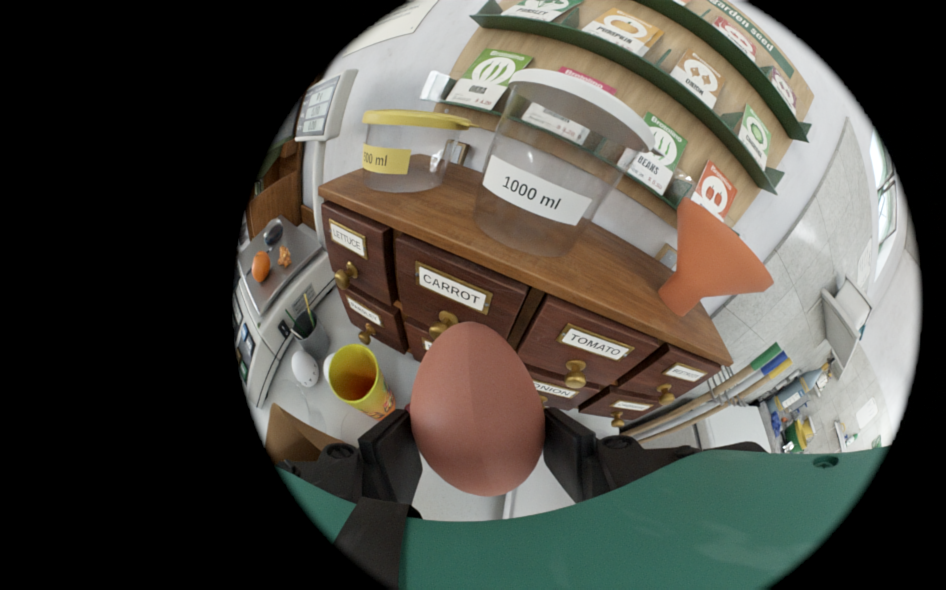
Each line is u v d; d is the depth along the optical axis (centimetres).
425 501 14.8
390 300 16.0
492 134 23.6
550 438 7.4
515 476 5.3
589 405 29.3
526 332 19.7
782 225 29.7
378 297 15.6
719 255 15.2
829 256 29.9
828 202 20.6
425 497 15.3
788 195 24.9
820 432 72.4
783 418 90.8
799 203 25.0
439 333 14.9
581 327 17.4
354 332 24.3
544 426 7.4
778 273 36.6
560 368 21.8
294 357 8.9
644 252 35.2
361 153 19.2
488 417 5.4
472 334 7.3
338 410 14.5
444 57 11.6
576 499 5.0
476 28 8.5
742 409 81.4
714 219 14.3
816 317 47.5
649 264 31.4
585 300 16.2
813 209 23.6
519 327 19.3
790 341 56.7
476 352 6.7
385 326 18.7
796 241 30.1
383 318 17.8
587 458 5.3
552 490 25.8
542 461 29.3
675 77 13.7
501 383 6.3
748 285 15.3
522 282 15.8
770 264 35.2
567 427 6.4
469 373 5.9
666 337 19.1
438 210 14.2
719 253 15.1
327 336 18.6
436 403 5.0
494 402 5.7
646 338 19.0
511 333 20.0
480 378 6.0
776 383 87.5
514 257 14.9
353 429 14.8
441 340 6.9
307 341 12.5
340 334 21.8
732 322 48.1
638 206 31.8
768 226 30.6
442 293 14.9
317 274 17.8
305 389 10.6
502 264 14.1
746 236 33.1
